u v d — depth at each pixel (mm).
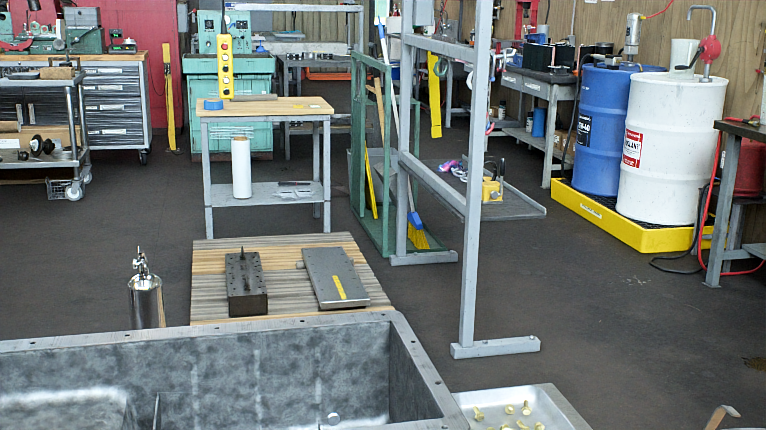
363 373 1257
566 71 5785
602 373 3111
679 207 4578
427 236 4762
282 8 7107
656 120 4490
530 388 1352
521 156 7148
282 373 1222
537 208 3231
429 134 8137
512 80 6425
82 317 3535
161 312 2727
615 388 2995
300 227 4916
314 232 4822
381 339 1246
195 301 3416
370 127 6886
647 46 5574
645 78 4673
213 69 6348
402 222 4205
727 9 4702
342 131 6834
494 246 4625
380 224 4985
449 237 4776
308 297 3469
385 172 4239
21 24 7324
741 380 3077
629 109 4691
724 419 2792
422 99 10693
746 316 3690
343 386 1255
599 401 2898
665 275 4205
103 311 3604
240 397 1217
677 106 4412
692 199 4576
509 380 3041
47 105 6179
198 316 3249
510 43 7979
